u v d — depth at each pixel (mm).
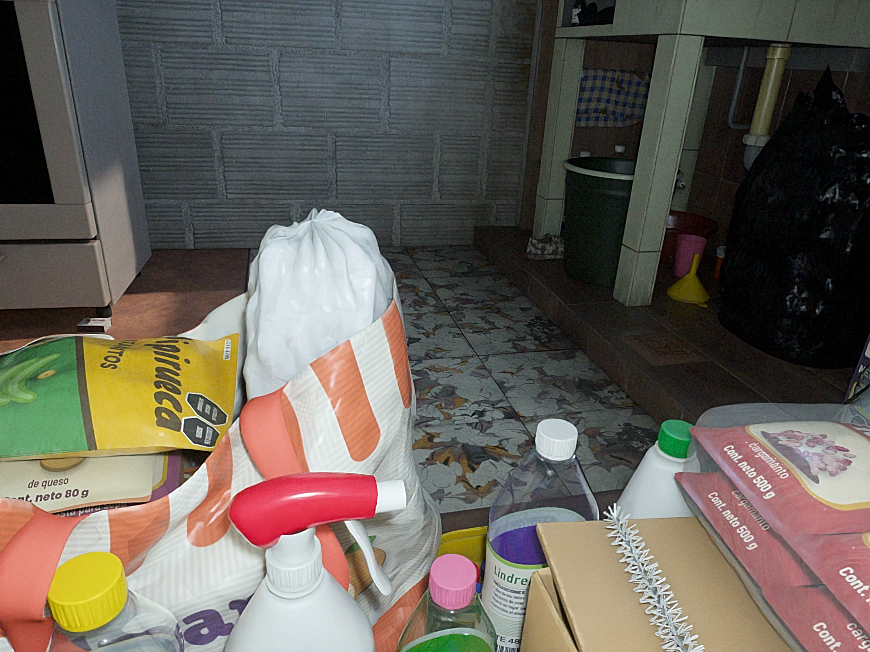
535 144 1916
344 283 418
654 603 348
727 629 349
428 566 599
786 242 1117
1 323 1352
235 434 411
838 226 1051
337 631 346
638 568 378
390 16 1736
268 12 1675
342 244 425
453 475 931
